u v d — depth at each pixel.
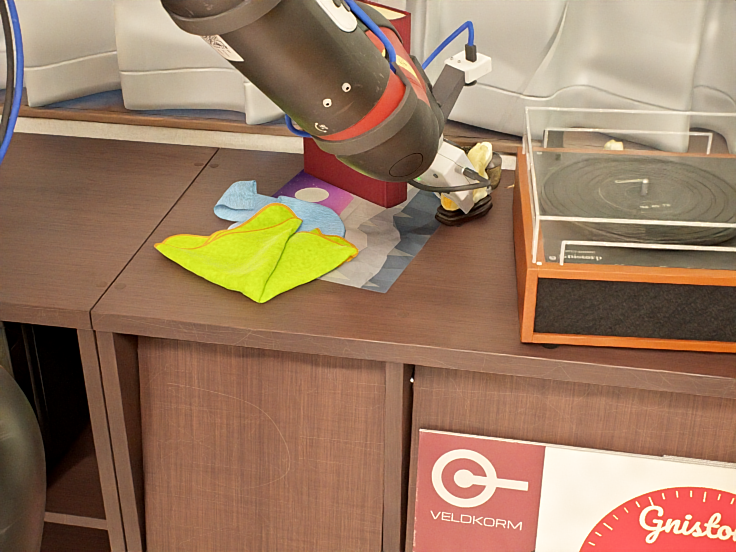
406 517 1.164
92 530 1.396
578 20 1.325
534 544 1.102
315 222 1.203
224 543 1.182
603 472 1.057
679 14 1.243
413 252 1.152
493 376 1.059
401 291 1.080
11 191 1.285
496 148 1.387
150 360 1.124
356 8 0.841
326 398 1.101
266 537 1.169
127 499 1.164
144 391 1.137
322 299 1.066
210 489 1.162
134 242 1.172
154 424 1.148
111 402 1.101
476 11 1.333
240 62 0.769
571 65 1.352
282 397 1.109
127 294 1.074
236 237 1.150
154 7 1.384
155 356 1.121
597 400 1.047
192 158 1.373
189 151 1.393
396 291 1.080
